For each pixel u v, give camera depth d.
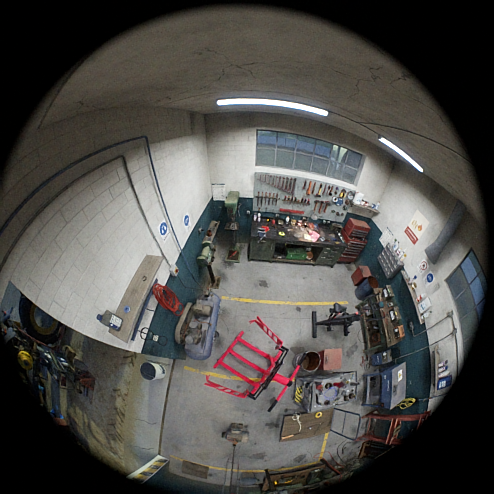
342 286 3.050
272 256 3.438
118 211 0.803
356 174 2.216
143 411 1.124
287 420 1.121
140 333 0.974
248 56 0.194
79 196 0.438
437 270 0.717
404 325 1.257
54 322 1.347
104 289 0.706
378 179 1.970
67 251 0.408
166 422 1.078
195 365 2.013
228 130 2.005
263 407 1.458
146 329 1.162
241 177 2.723
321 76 0.243
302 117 1.605
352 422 0.735
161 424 1.014
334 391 1.022
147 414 1.100
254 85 0.555
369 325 2.075
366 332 1.991
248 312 2.769
